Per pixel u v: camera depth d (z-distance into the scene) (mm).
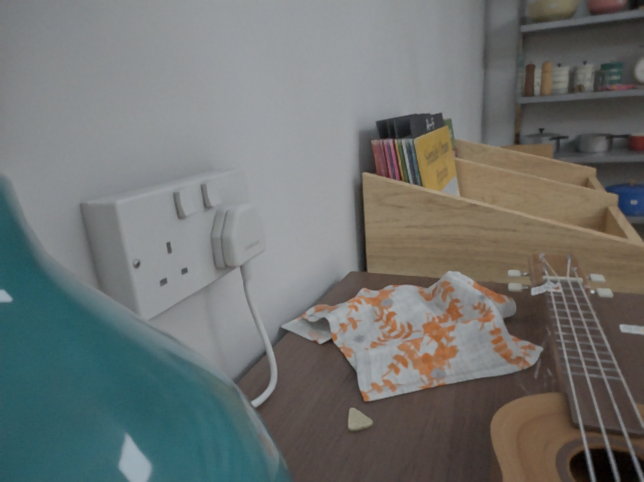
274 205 522
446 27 1483
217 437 112
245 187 407
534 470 237
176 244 329
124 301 304
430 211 710
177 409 108
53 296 103
